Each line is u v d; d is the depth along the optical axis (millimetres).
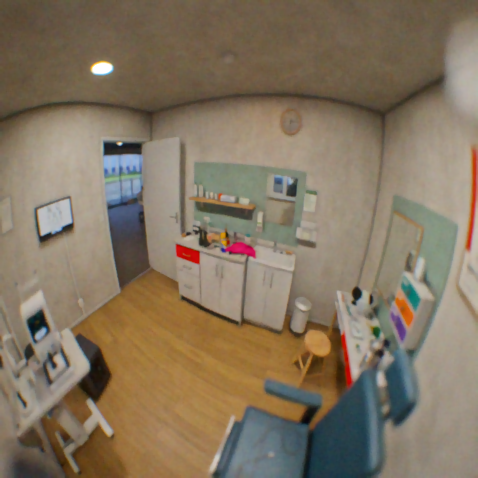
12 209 736
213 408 1377
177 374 1635
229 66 1345
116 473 628
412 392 234
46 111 954
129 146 7203
